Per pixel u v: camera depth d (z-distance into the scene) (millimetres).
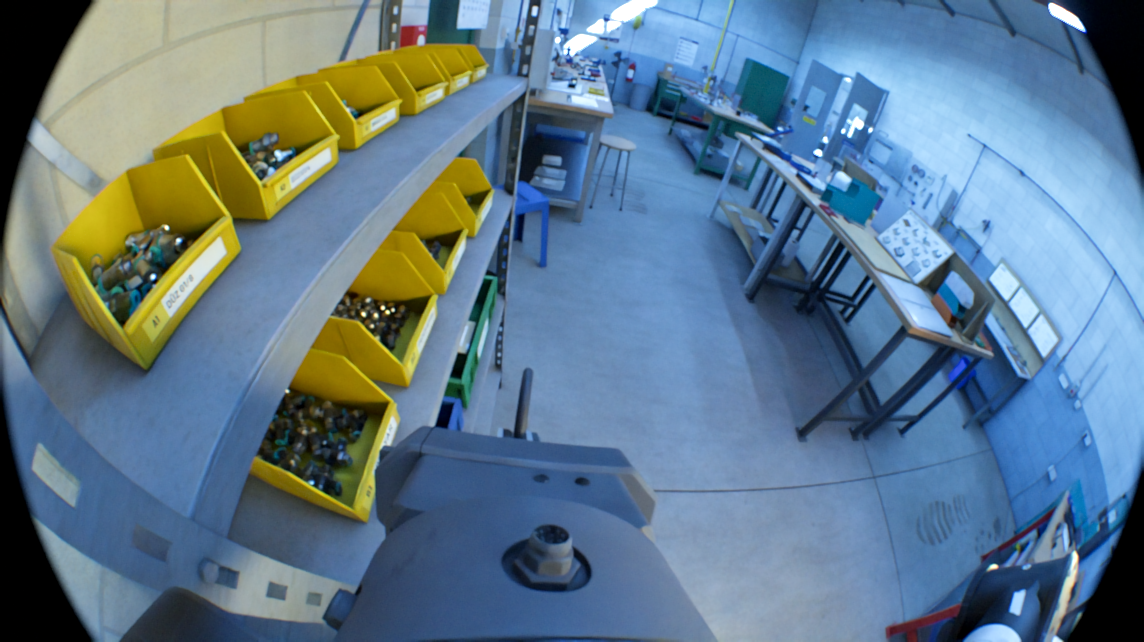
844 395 1372
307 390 414
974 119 1936
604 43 6009
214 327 124
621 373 1742
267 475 280
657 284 2317
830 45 4524
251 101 201
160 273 122
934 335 1025
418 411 458
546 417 1497
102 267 79
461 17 1006
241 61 264
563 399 1577
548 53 1838
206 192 129
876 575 1059
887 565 1092
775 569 1120
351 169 261
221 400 102
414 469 111
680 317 2127
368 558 306
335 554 295
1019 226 1587
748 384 1841
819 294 2365
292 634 438
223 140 140
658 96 6236
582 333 1883
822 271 2211
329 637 599
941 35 1942
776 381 1896
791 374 1961
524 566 50
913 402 2003
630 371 1761
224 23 189
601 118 2113
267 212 186
